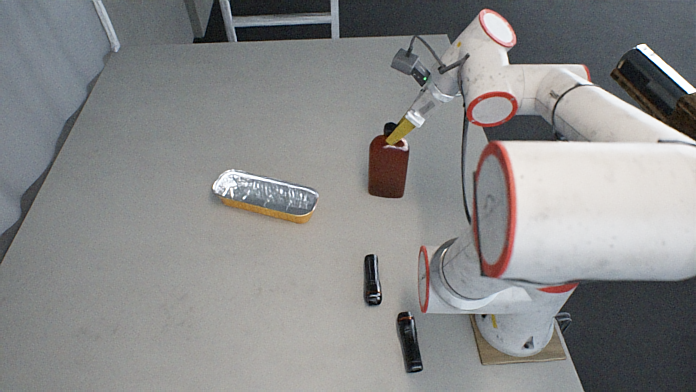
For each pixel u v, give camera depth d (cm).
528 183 34.0
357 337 89.8
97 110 137.3
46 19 125.6
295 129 131.2
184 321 92.1
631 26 332.2
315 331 90.7
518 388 83.3
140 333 90.5
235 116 135.2
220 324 91.7
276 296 95.8
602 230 33.7
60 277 99.0
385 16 343.3
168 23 269.8
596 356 171.3
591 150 36.2
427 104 88.0
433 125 132.2
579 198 33.7
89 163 122.3
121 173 119.8
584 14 344.2
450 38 322.1
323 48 159.8
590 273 36.3
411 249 103.6
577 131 57.0
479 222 42.6
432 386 83.6
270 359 87.0
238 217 109.9
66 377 84.8
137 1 225.2
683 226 33.6
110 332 90.6
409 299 95.3
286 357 87.2
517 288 73.9
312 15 298.0
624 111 51.9
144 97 141.5
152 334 90.3
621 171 34.5
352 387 83.5
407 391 83.0
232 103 139.3
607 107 54.2
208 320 92.3
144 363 86.5
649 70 228.0
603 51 310.3
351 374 85.1
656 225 33.6
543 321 79.0
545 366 86.0
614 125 50.8
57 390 83.3
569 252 34.5
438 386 83.6
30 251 103.5
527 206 33.7
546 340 85.1
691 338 175.9
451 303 70.5
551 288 71.8
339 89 143.9
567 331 177.9
